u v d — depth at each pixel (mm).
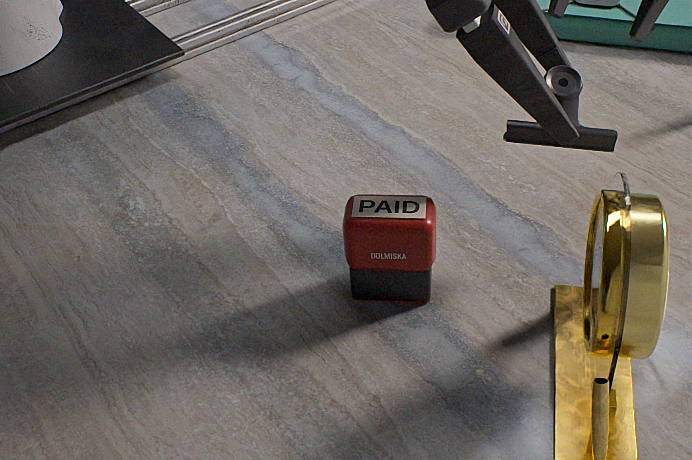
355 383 588
